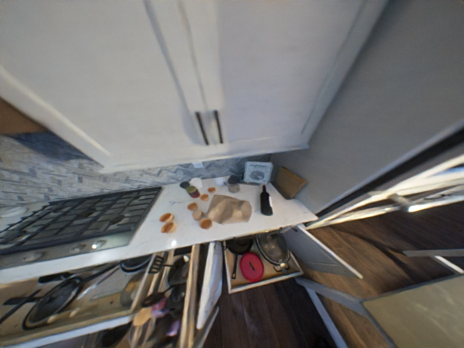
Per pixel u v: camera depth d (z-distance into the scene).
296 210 0.612
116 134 0.329
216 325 0.691
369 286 0.794
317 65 0.285
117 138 0.338
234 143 0.422
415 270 0.852
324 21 0.229
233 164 0.898
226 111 0.333
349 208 0.448
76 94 0.248
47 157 0.589
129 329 0.625
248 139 0.427
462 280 0.385
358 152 0.339
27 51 0.195
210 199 0.742
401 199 0.349
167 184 0.947
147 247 0.488
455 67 0.185
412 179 0.278
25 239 0.522
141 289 0.501
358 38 0.253
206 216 0.618
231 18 0.206
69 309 0.544
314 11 0.217
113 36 0.199
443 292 0.365
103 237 0.540
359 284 0.806
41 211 0.751
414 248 0.980
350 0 0.214
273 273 0.780
